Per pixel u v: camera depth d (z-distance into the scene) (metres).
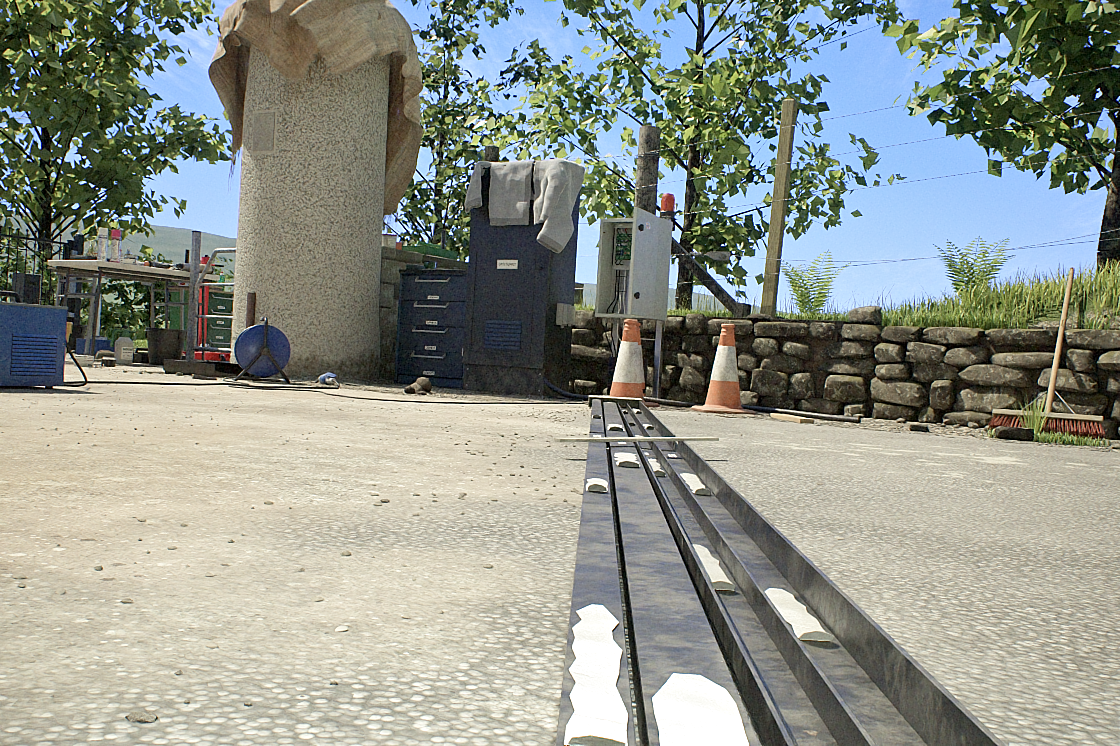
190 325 8.310
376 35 6.729
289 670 0.741
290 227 6.665
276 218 6.678
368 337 6.974
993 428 4.897
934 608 1.069
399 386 6.599
